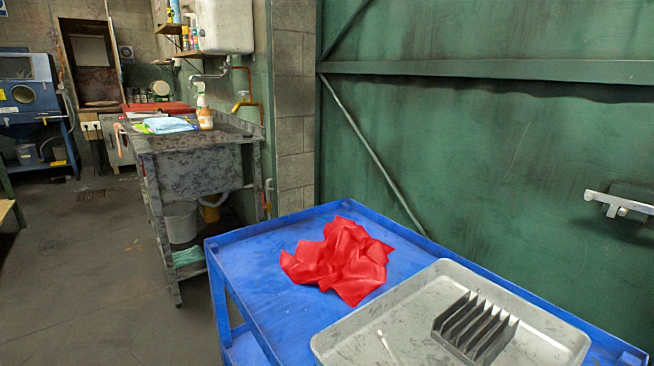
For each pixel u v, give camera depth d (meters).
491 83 0.860
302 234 0.781
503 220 0.911
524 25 0.756
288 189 1.586
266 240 0.748
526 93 0.785
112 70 3.560
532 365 0.432
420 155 1.117
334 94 1.419
